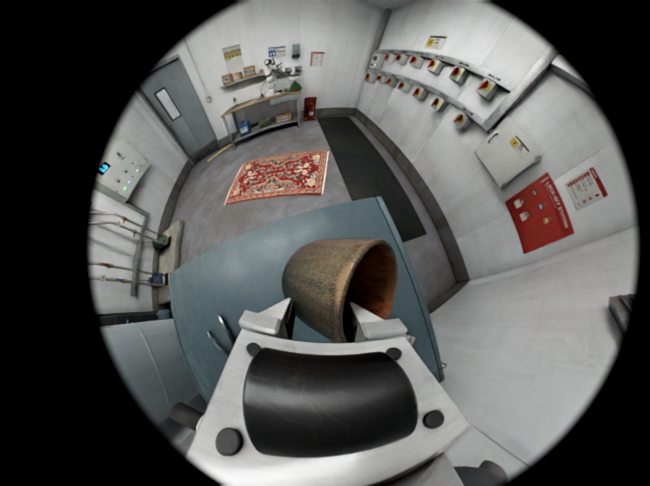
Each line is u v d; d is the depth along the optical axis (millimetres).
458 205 1287
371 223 371
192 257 803
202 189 1046
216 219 1064
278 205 1341
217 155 1272
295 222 325
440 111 815
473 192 1043
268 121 1454
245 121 1122
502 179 603
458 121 699
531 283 393
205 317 167
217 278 221
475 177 947
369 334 57
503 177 586
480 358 291
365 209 380
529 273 485
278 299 264
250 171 1360
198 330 137
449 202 1394
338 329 64
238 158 1377
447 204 1432
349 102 1983
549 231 333
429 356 293
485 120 492
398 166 1957
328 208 356
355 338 75
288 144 1657
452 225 1459
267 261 281
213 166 1197
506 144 411
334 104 1935
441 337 658
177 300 123
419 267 1507
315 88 1333
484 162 695
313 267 83
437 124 1001
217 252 240
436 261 1588
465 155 930
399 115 1394
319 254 90
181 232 745
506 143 406
